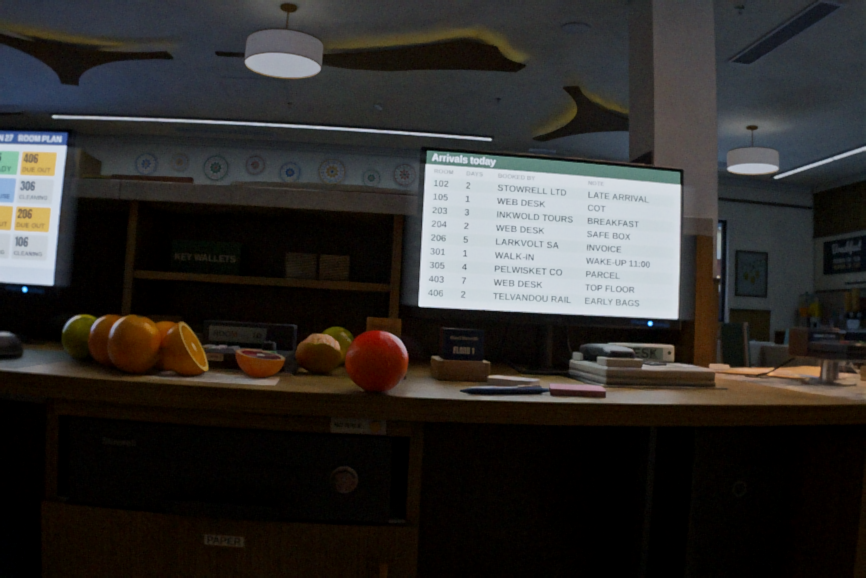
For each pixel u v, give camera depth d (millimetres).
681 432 1170
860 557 949
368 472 890
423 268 1351
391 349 883
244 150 8768
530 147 8472
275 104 7151
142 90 6730
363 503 887
